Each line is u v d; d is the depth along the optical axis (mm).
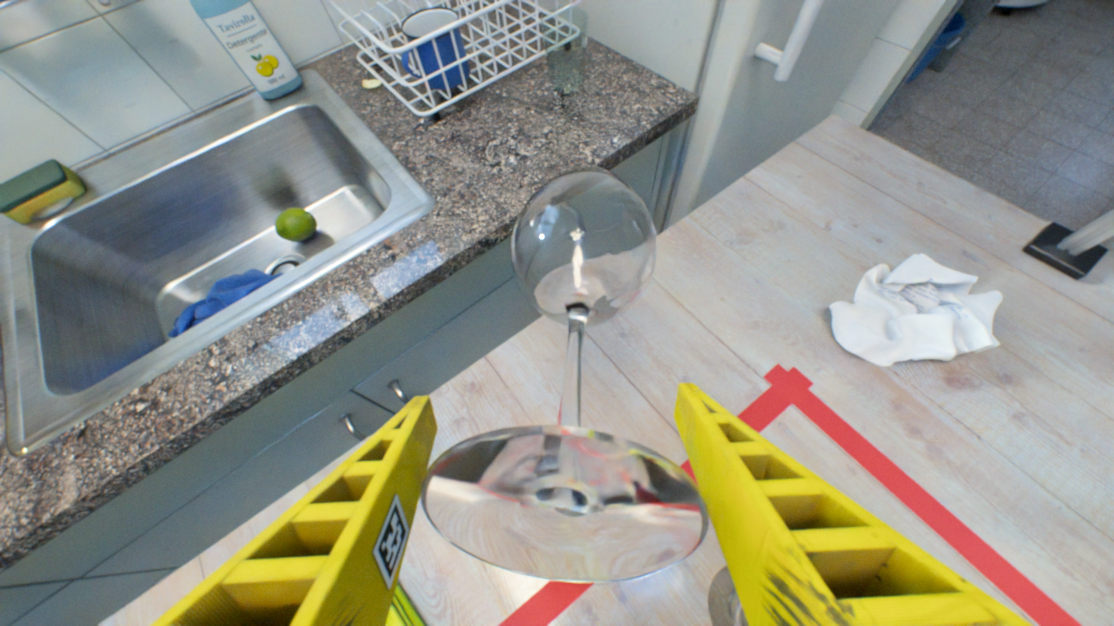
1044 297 451
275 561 61
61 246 592
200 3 556
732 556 77
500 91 649
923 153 1680
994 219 508
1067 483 363
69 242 599
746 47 542
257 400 442
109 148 656
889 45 878
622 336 470
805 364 436
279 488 661
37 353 466
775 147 892
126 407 424
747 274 497
